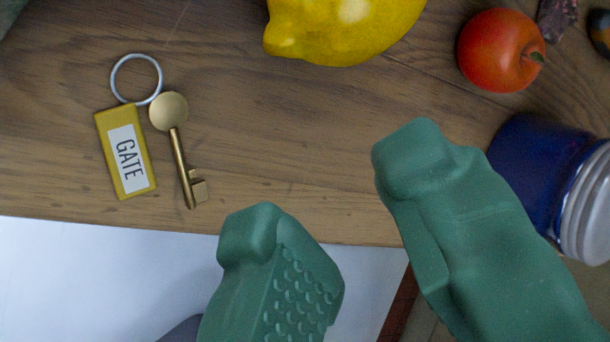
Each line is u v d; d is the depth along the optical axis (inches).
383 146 4.29
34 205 10.10
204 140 11.83
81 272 18.76
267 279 4.45
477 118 17.19
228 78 11.66
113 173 10.69
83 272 18.80
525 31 13.68
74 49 9.61
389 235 16.56
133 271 19.99
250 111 12.26
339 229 15.20
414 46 14.52
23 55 9.12
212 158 12.09
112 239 19.06
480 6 15.54
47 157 9.96
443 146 4.07
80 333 19.50
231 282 4.82
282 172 13.37
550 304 2.84
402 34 10.69
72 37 9.51
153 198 11.57
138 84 10.55
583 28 19.30
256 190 13.09
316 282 4.97
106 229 18.80
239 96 11.96
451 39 15.28
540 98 19.02
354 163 14.68
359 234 15.75
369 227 15.90
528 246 3.18
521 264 3.11
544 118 17.85
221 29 11.18
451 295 3.39
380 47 10.48
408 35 14.26
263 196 13.27
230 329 4.27
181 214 12.11
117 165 10.65
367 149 14.78
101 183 10.77
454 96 16.17
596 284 61.66
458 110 16.50
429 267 3.48
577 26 19.00
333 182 14.46
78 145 10.24
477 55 14.11
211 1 10.84
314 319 4.72
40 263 17.75
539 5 17.22
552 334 2.70
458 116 16.59
